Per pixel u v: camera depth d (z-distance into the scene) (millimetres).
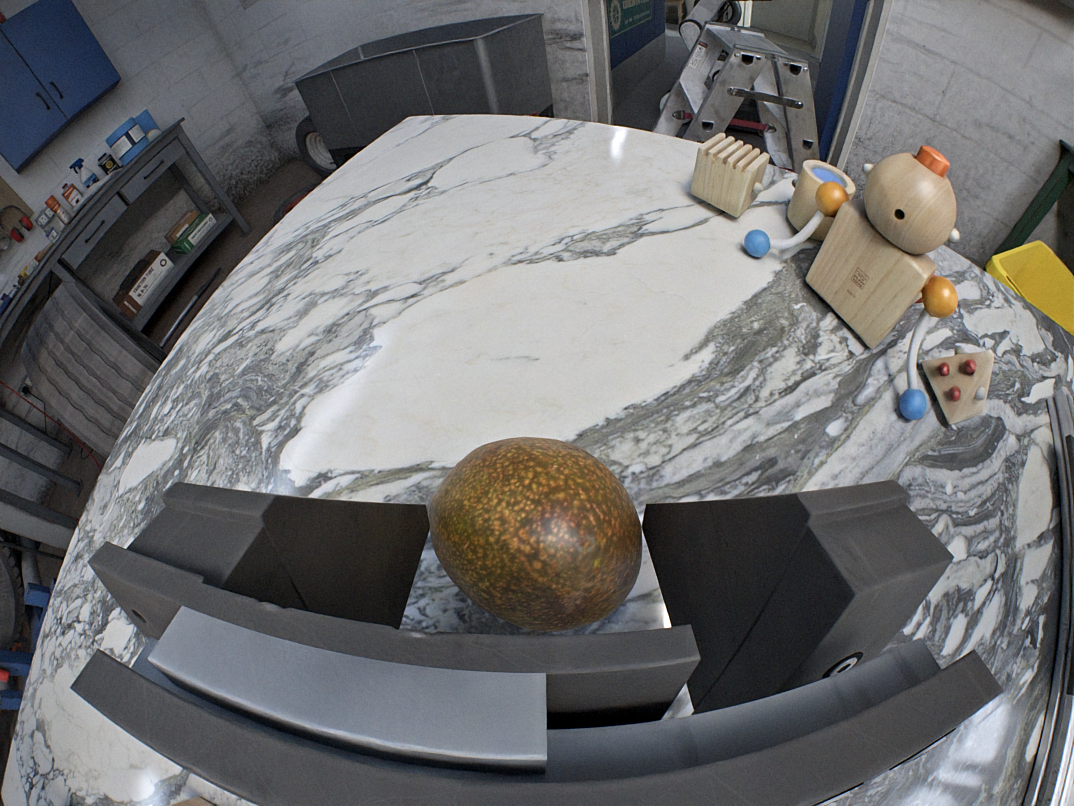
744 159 229
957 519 140
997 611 104
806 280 226
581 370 226
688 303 238
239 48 1465
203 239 1732
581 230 283
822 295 218
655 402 210
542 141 363
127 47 909
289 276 321
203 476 233
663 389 213
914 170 115
